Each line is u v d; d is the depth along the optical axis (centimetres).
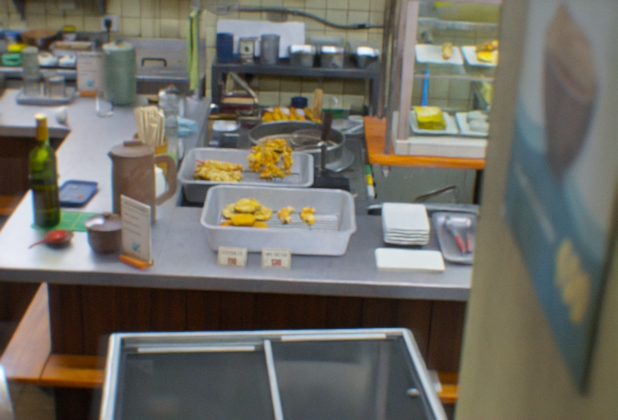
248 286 251.6
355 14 467.4
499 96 99.3
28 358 272.4
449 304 267.4
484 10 465.5
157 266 254.3
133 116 366.2
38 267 251.0
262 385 218.7
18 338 281.9
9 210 365.6
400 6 268.2
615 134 60.9
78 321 271.5
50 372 266.5
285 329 271.1
